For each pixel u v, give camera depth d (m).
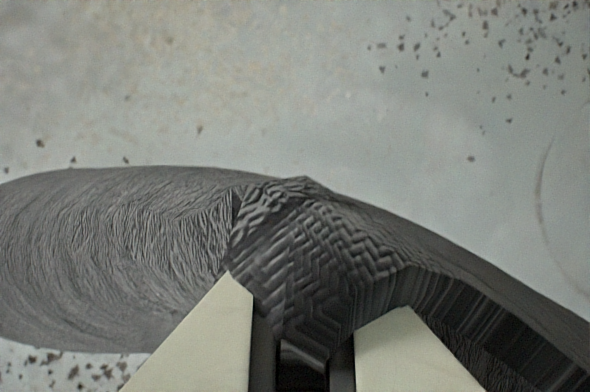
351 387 0.107
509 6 0.507
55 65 0.502
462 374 0.107
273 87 0.502
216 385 0.105
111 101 0.501
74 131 0.500
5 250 0.270
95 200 0.202
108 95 0.501
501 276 0.180
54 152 0.499
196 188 0.154
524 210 0.499
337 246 0.116
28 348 0.491
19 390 0.490
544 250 0.498
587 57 0.505
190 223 0.140
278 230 0.119
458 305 0.119
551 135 0.502
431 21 0.506
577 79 0.504
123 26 0.504
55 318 0.258
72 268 0.210
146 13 0.504
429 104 0.503
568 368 0.126
